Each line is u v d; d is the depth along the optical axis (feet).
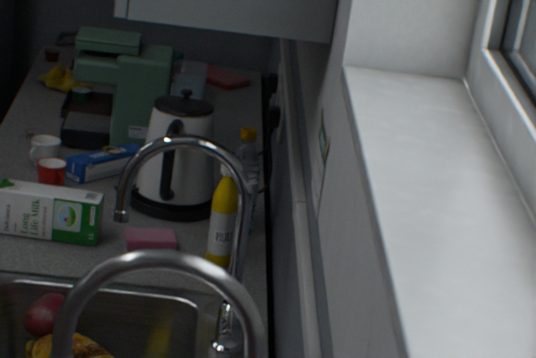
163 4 6.193
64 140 9.690
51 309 7.508
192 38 12.103
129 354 7.850
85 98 10.672
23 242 8.161
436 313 3.586
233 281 4.681
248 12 6.211
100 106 10.652
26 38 12.092
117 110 9.582
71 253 8.105
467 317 3.588
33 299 7.716
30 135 9.879
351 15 5.623
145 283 7.859
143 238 8.183
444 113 5.255
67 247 8.176
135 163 6.771
